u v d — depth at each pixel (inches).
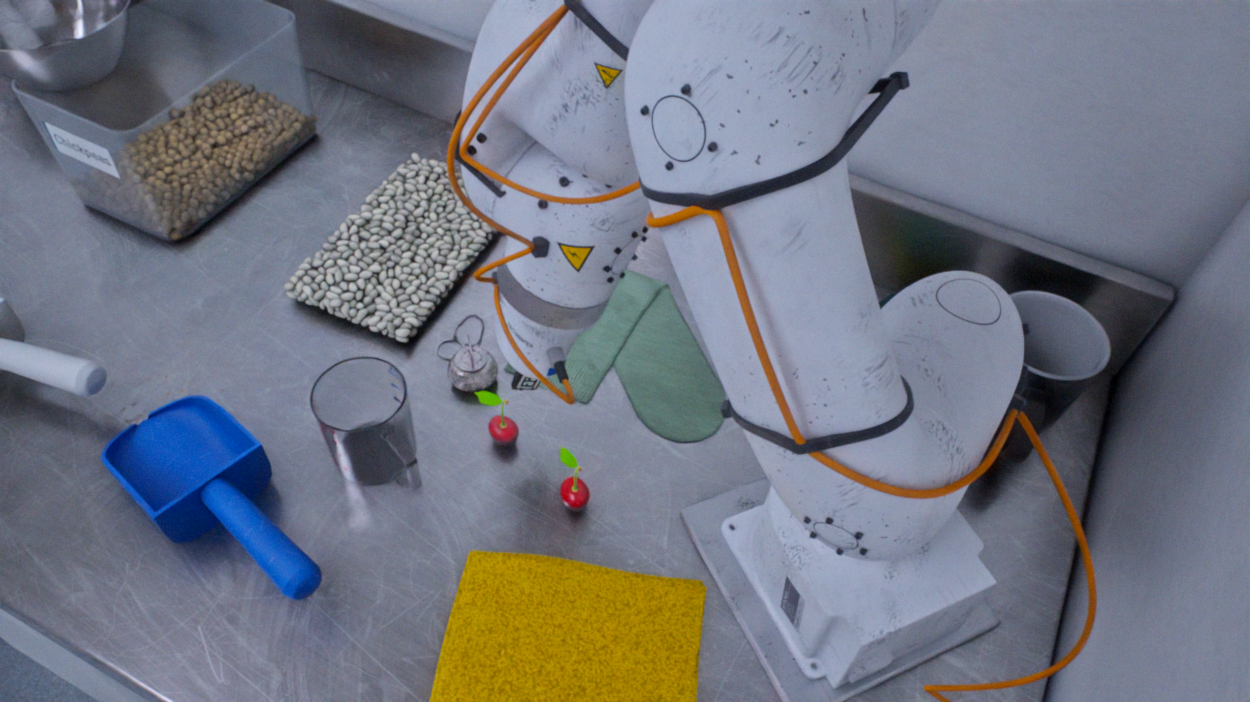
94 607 24.77
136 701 43.29
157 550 25.90
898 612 22.27
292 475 27.64
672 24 11.64
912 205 30.95
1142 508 23.94
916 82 28.67
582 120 18.23
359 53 38.38
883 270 33.30
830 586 22.61
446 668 23.78
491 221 20.15
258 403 29.23
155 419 28.51
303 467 27.84
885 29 12.77
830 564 22.97
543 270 22.17
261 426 28.69
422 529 26.73
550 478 28.04
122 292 31.88
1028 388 27.51
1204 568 18.83
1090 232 29.43
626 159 18.79
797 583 23.11
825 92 11.69
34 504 26.60
